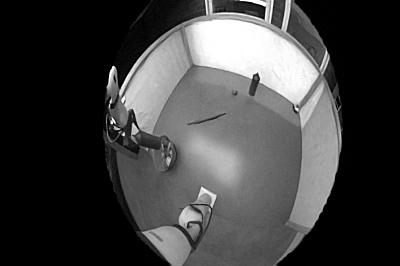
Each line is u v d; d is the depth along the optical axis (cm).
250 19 35.1
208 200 39.7
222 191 49.7
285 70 54.9
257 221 37.7
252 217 39.9
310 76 34.8
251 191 48.2
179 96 82.3
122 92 17.6
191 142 63.3
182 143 63.1
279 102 74.8
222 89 81.6
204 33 61.0
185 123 69.6
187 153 60.1
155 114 68.5
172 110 76.0
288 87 65.8
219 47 71.7
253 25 40.0
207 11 49.5
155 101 64.1
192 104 76.7
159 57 49.1
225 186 51.0
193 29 57.7
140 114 47.0
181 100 79.8
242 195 47.8
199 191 49.7
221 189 50.3
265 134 63.1
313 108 40.7
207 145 62.1
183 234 8.3
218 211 43.9
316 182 18.0
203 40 68.7
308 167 35.7
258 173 52.6
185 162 57.5
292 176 46.6
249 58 68.7
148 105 55.7
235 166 55.8
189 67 102.0
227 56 77.8
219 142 62.7
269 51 51.8
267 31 38.0
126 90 23.1
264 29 38.1
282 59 49.0
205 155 59.4
